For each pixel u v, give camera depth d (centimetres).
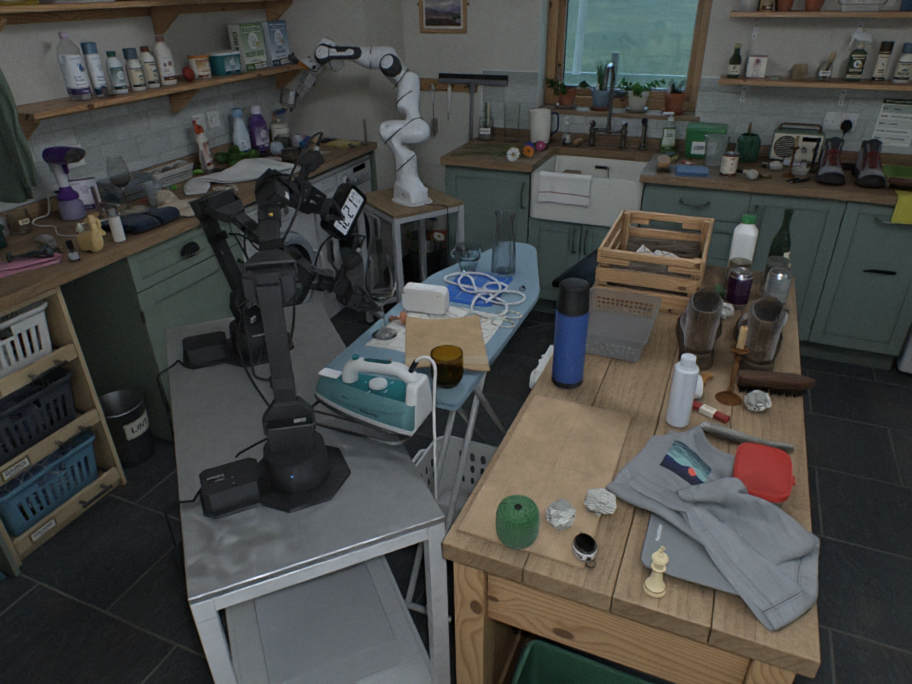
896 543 225.9
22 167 208.4
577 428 141.5
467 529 115.9
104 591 213.4
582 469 129.6
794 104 332.8
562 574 107.2
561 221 350.1
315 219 351.5
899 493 247.7
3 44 245.5
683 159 343.7
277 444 130.5
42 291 209.3
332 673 156.2
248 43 340.4
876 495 246.9
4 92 198.4
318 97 388.3
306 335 192.4
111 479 252.6
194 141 339.6
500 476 128.1
